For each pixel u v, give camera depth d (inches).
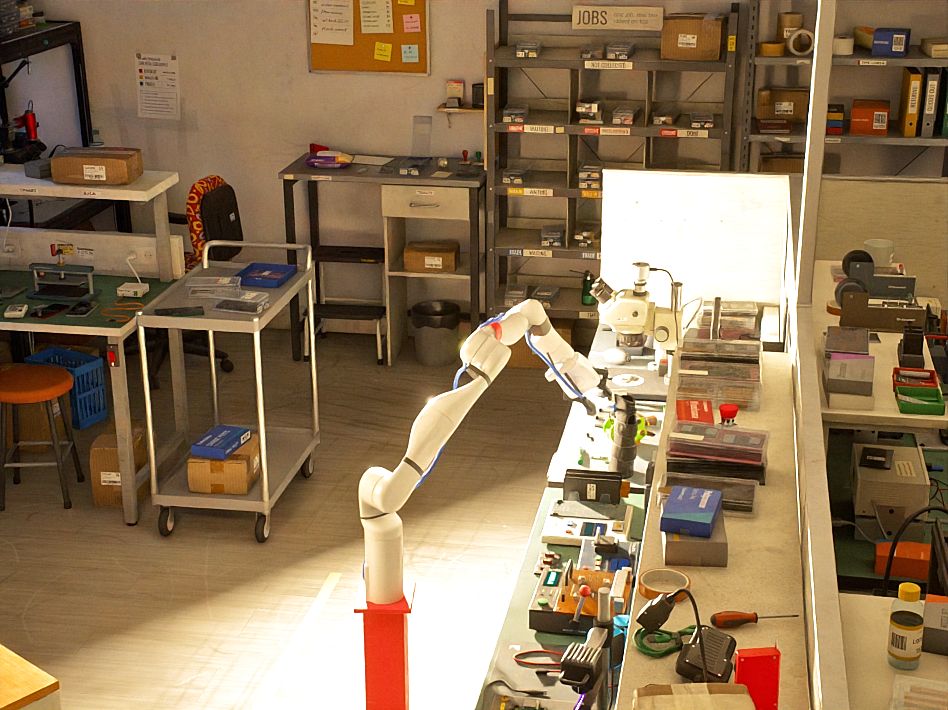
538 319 155.09
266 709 170.09
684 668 89.65
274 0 272.35
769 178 193.60
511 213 278.54
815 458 108.97
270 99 278.77
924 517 138.37
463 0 266.68
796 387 131.82
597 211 275.69
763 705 85.75
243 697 172.39
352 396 259.92
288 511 217.38
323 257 275.33
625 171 196.23
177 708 170.51
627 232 199.11
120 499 218.48
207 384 265.45
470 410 253.80
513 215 278.60
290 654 180.87
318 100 277.30
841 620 95.99
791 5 257.90
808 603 96.55
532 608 126.71
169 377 268.75
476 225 261.90
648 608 94.09
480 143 274.97
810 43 246.78
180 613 190.24
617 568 135.03
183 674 177.04
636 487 154.44
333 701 171.46
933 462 156.76
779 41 248.66
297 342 275.29
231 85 279.11
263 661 179.49
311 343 222.79
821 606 88.90
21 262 225.96
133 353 270.89
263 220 287.20
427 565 201.77
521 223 277.19
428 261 267.10
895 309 147.96
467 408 143.37
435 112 274.39
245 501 205.14
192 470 207.97
